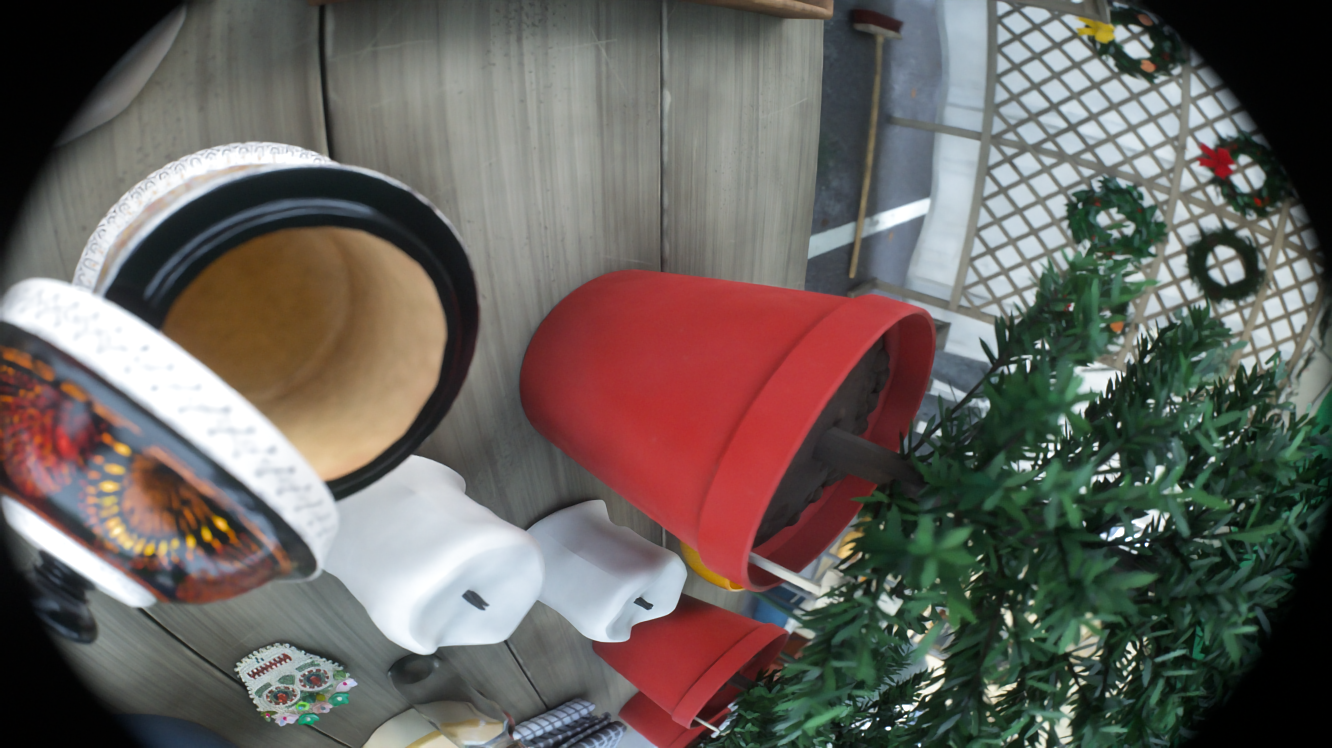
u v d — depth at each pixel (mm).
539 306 253
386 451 140
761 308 212
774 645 474
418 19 141
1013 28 1507
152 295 81
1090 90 1405
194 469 78
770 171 329
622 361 222
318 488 103
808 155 350
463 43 160
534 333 259
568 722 449
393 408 148
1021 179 1821
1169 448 114
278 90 125
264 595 200
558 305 258
